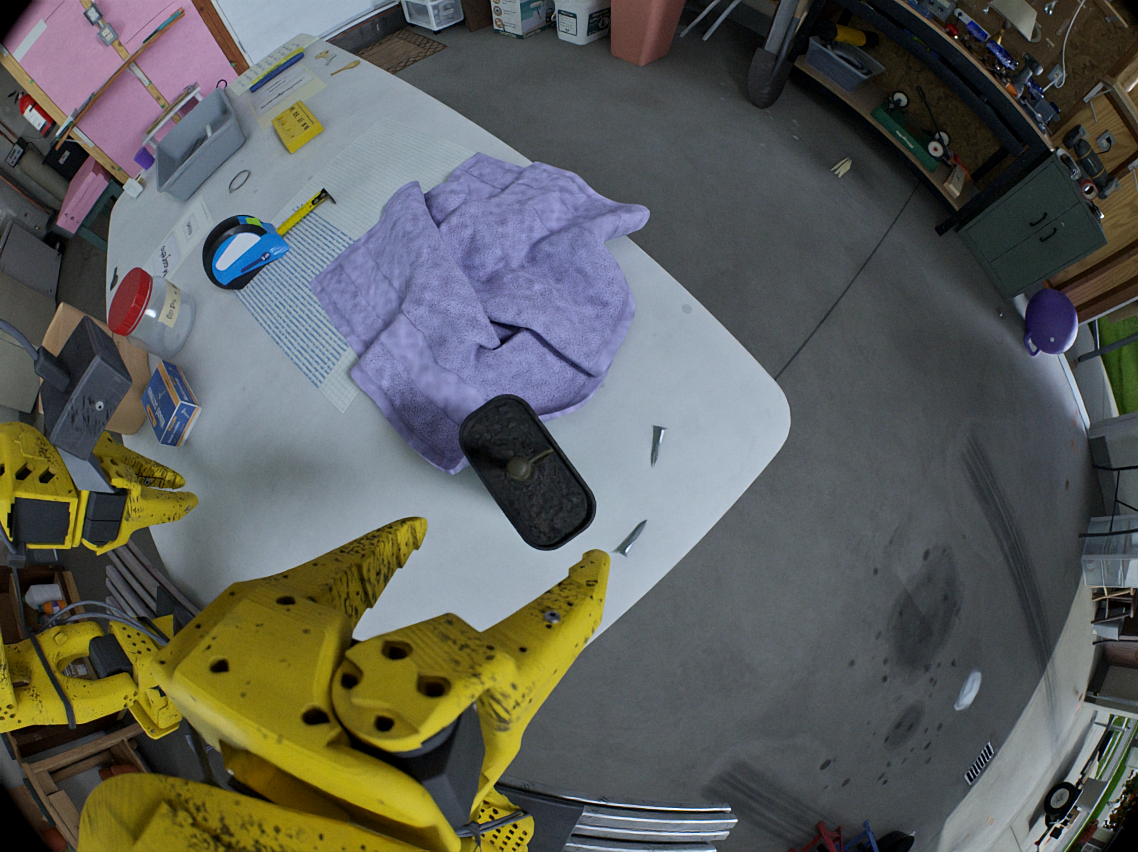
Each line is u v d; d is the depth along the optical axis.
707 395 0.303
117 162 0.735
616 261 0.297
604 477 0.288
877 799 0.764
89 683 0.063
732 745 0.863
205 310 0.307
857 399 1.089
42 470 0.053
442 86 1.331
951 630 0.925
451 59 1.386
